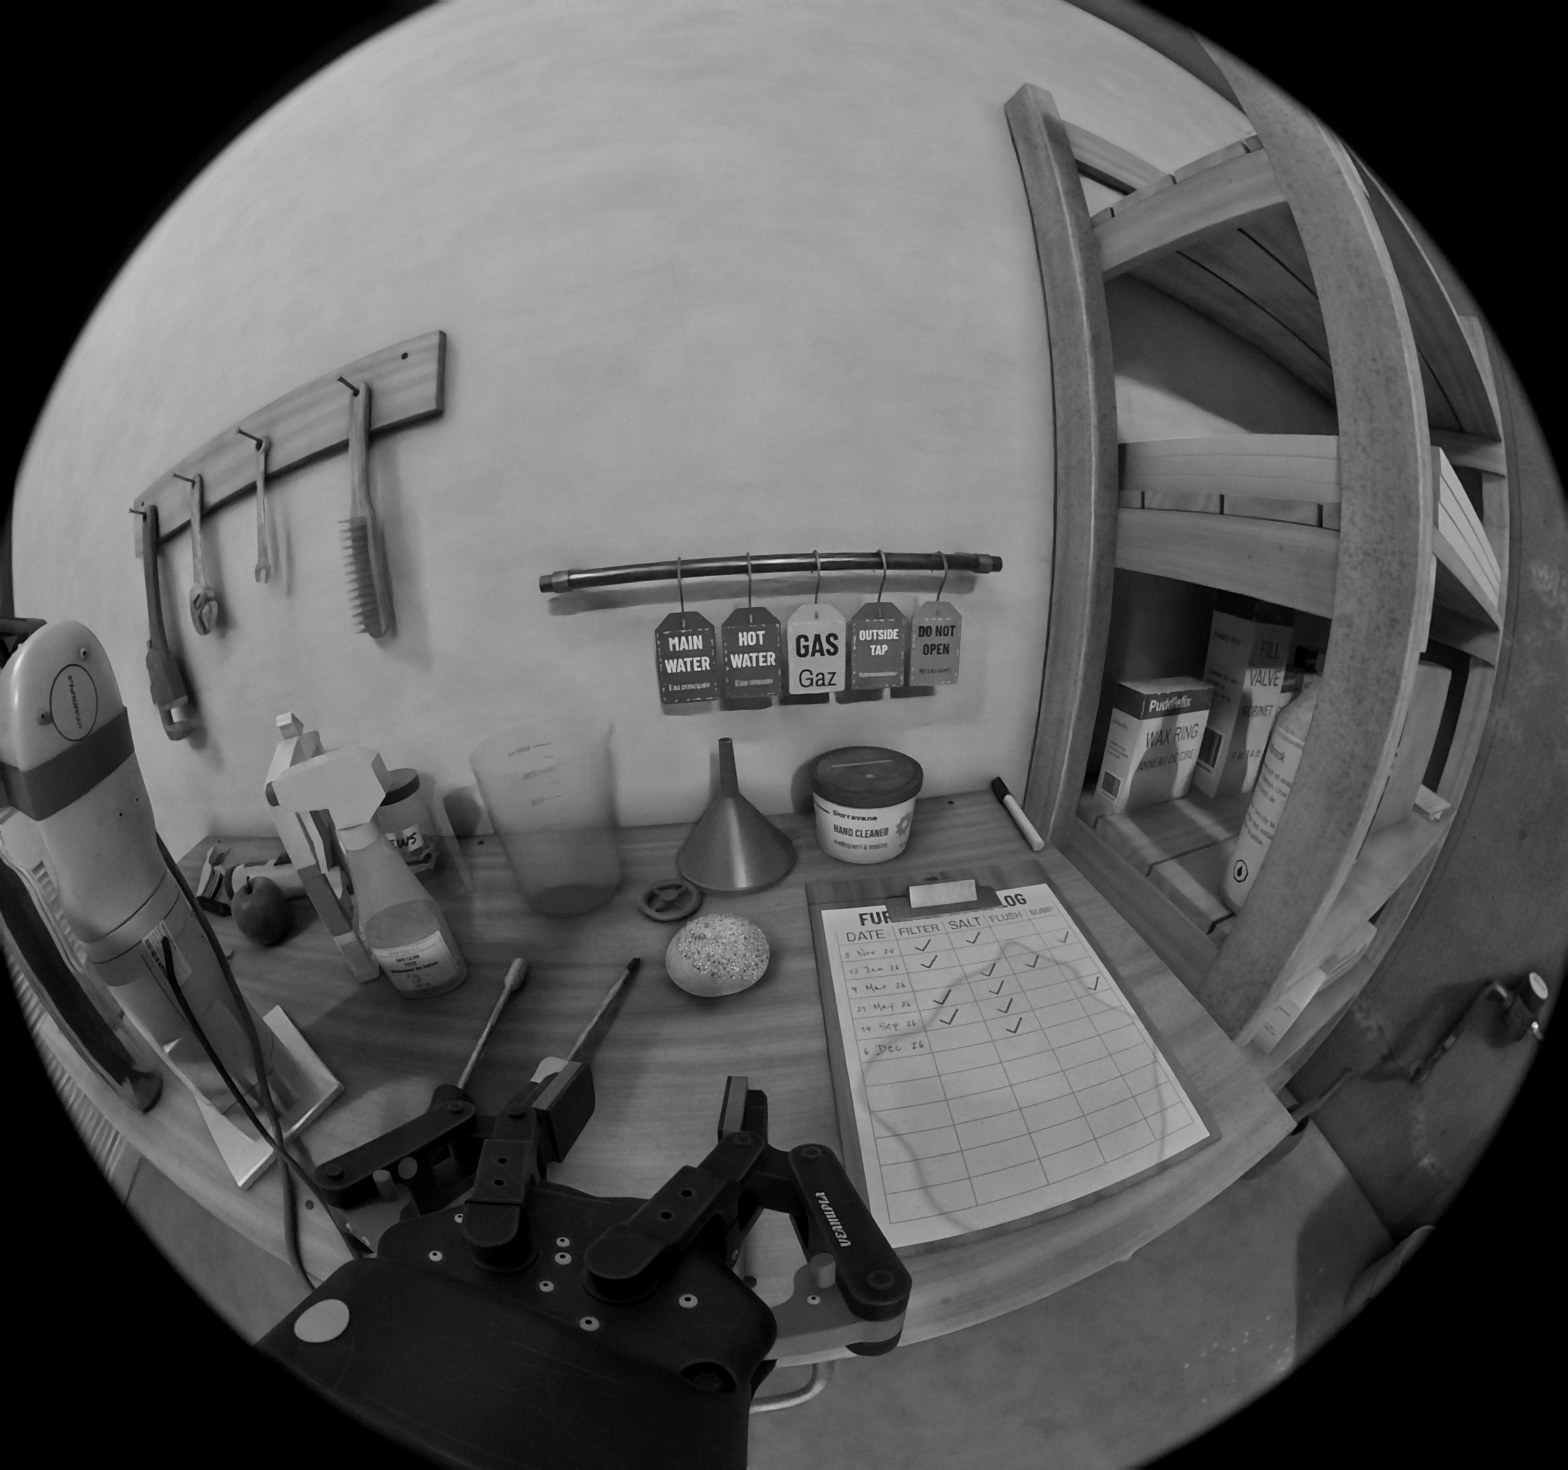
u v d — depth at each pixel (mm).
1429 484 98
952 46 194
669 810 550
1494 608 179
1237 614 460
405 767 483
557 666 474
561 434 392
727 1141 109
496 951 357
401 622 427
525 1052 271
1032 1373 308
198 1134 101
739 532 454
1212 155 110
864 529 468
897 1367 387
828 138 285
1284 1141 475
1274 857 249
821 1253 66
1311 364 353
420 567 411
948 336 399
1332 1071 553
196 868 373
